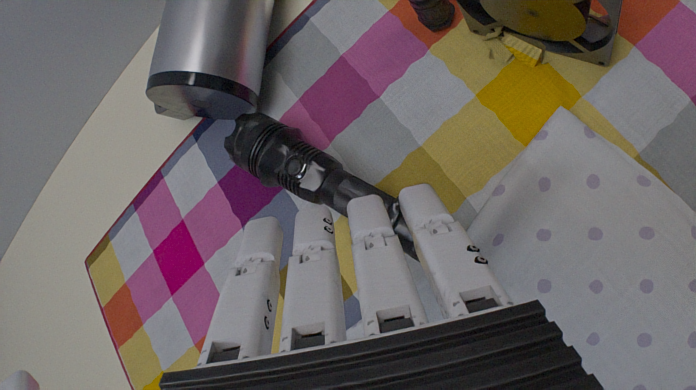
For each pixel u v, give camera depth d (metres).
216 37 0.292
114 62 0.443
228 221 0.353
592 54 0.230
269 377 0.076
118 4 0.393
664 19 0.222
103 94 0.466
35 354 0.478
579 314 0.224
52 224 0.487
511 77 0.265
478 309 0.096
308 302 0.111
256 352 0.100
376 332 0.095
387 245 0.130
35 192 0.507
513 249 0.243
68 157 0.488
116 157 0.439
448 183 0.275
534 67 0.257
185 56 0.287
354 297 0.293
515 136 0.260
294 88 0.342
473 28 0.271
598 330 0.218
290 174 0.283
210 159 0.372
